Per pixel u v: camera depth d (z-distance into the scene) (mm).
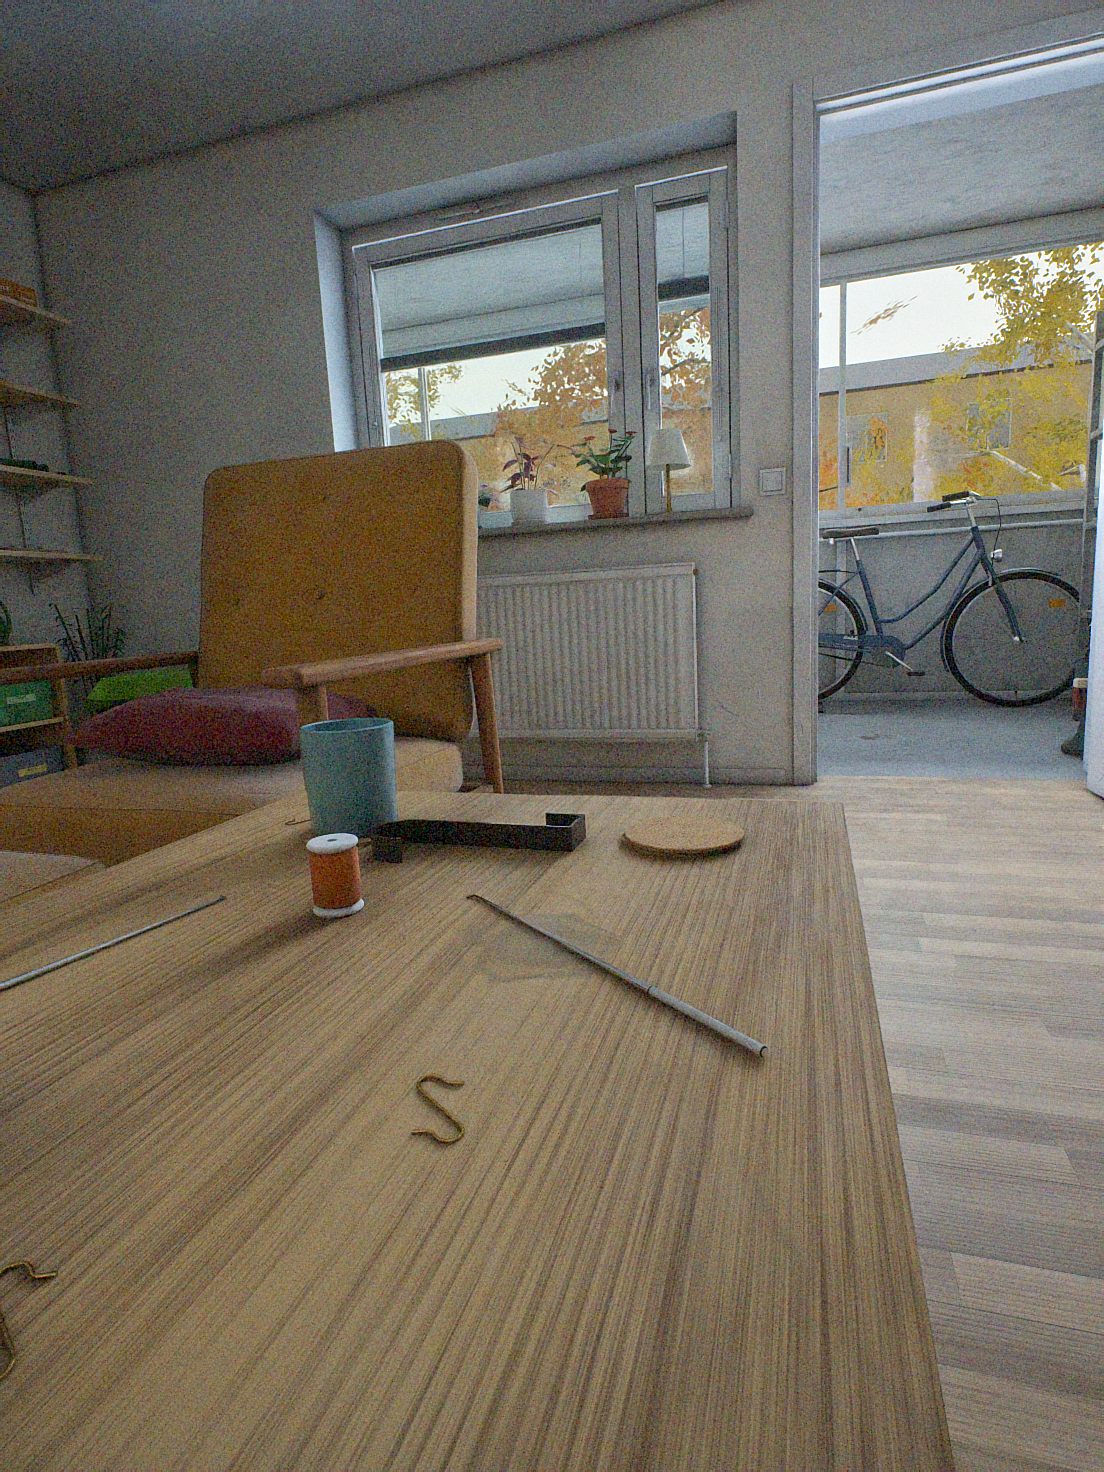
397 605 1541
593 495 2709
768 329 2494
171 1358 213
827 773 2845
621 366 2824
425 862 622
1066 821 2137
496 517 3060
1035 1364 661
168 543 3321
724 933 463
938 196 3745
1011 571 4329
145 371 3212
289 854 662
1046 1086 1023
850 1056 334
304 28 2402
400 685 1539
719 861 589
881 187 3633
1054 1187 853
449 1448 186
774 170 2415
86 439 3357
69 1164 292
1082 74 2333
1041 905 1594
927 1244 787
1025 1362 663
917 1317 213
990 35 2190
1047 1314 706
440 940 473
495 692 2885
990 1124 957
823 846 611
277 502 1626
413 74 2632
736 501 2780
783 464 2548
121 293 3184
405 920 507
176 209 3047
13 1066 360
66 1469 186
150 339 3179
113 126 2824
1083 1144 915
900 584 4507
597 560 2784
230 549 1662
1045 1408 626
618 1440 186
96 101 2685
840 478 4514
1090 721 2629
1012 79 2281
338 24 2393
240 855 666
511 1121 303
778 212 2431
